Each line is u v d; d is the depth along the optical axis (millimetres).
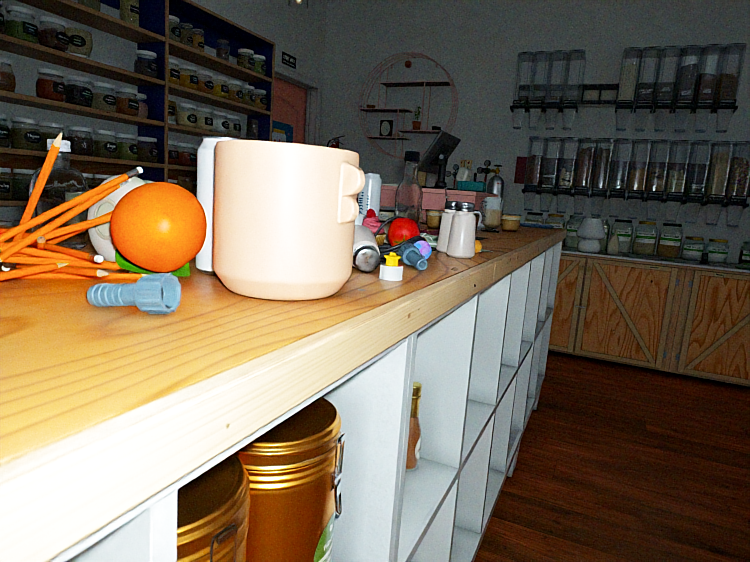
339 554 693
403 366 620
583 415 2762
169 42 2943
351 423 660
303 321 443
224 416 294
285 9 4260
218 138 600
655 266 3468
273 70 3829
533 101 3871
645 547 1711
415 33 4500
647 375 3522
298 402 369
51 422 234
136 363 315
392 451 640
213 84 3325
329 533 591
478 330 1342
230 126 3556
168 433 256
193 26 3372
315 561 570
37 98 2325
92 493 220
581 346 3734
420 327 609
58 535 207
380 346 500
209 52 3558
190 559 387
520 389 2045
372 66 4700
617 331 3622
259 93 3867
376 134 4763
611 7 3862
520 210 4311
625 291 3570
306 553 557
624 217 3994
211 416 284
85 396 264
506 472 1746
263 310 471
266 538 533
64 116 2694
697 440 2558
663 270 3452
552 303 2696
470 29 4303
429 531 1063
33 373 288
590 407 2880
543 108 3809
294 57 4454
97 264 563
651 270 3488
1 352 317
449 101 4448
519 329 1658
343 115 4878
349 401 658
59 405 252
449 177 4527
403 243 898
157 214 516
